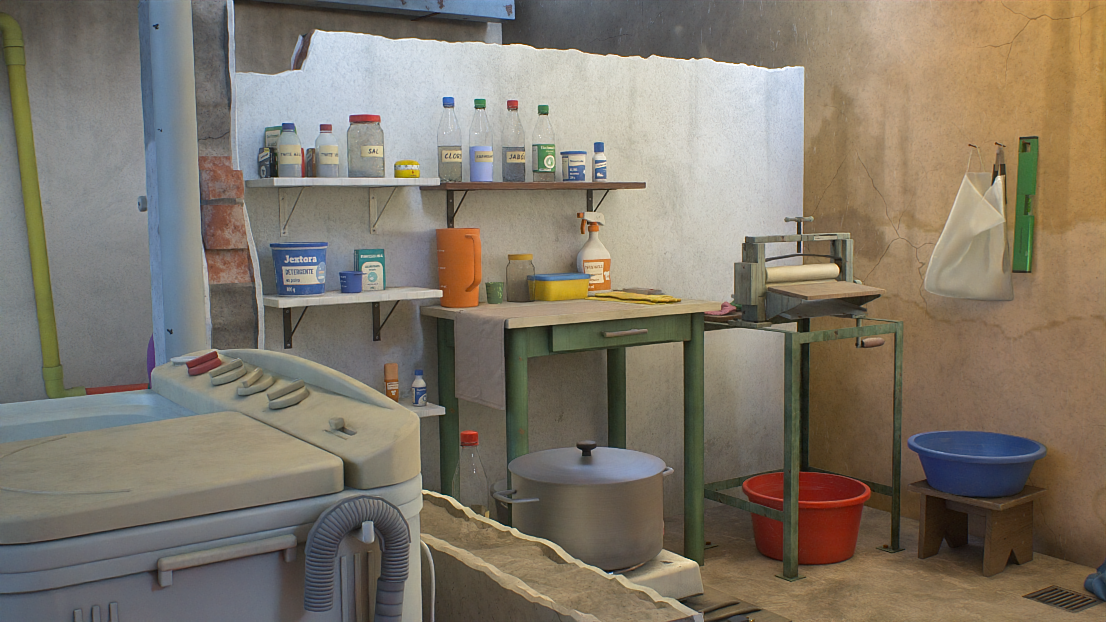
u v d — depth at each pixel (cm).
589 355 354.5
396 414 130.2
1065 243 320.8
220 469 116.9
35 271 442.1
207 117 260.0
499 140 330.1
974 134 343.2
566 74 341.7
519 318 280.8
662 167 365.6
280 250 280.8
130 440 132.8
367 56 304.7
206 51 259.5
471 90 323.6
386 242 312.0
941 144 353.3
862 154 379.6
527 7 544.0
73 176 457.1
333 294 289.0
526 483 176.3
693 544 324.4
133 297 473.9
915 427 368.8
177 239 208.5
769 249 395.6
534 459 183.7
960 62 345.6
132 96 467.7
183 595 110.9
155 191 277.0
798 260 404.2
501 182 313.0
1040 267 327.8
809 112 398.1
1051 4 319.6
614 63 351.6
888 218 372.3
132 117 468.3
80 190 459.0
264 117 289.9
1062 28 317.3
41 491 109.8
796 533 313.7
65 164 455.0
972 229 332.9
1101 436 315.7
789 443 310.5
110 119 463.5
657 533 179.1
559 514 172.8
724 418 389.4
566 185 325.4
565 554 158.3
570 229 346.8
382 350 313.8
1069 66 316.3
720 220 381.5
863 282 382.9
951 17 347.2
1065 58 317.2
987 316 343.6
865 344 352.5
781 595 301.6
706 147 375.6
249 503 113.8
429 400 323.3
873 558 331.6
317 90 297.5
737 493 395.6
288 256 280.3
